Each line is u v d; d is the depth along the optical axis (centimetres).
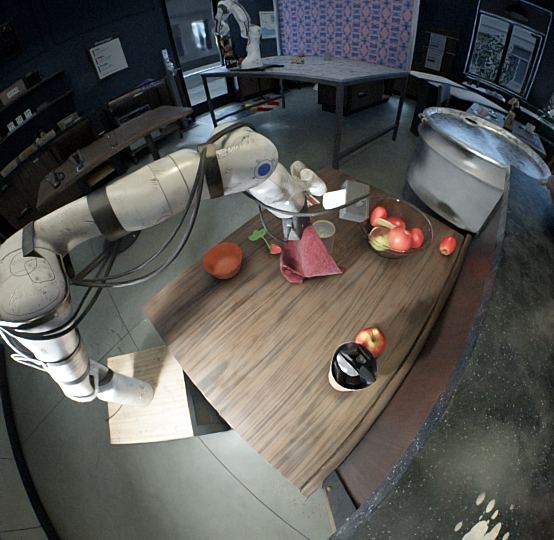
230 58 180.6
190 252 152.2
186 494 71.8
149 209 21.5
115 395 48.1
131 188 20.0
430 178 81.1
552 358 18.9
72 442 78.5
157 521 61.4
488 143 67.8
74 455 74.2
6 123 107.7
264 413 49.6
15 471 46.5
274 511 68.7
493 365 20.4
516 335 21.9
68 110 164.6
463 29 191.6
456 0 157.5
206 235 160.2
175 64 230.0
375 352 51.0
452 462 15.5
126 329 121.2
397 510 13.7
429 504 13.4
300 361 56.6
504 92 218.0
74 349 24.7
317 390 52.2
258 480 77.5
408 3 110.7
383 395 48.2
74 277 22.1
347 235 79.3
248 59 152.0
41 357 19.6
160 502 67.8
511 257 28.9
